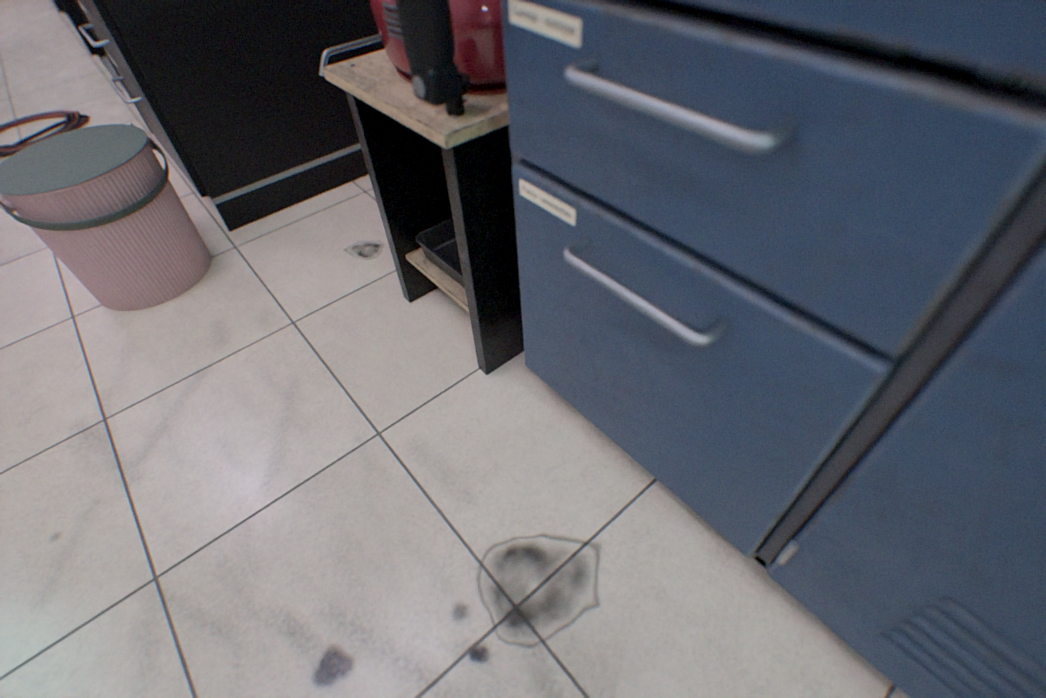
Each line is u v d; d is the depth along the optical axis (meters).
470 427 0.968
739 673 0.678
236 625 0.745
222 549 0.825
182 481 0.913
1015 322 0.308
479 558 0.799
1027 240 0.299
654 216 0.498
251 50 1.252
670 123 0.430
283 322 1.189
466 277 0.877
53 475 0.932
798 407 0.478
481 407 0.999
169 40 1.139
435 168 1.051
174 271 1.238
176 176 1.706
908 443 0.406
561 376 0.832
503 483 0.886
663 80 0.414
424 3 0.488
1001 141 0.271
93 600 0.777
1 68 2.666
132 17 1.077
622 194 0.517
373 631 0.733
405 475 0.904
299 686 0.690
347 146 1.548
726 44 0.360
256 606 0.763
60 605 0.773
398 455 0.933
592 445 0.930
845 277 0.379
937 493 0.408
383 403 1.015
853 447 0.476
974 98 0.273
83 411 1.033
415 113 0.702
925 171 0.306
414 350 1.110
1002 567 0.395
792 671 0.676
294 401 1.028
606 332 0.666
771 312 0.448
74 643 0.735
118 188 1.068
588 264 0.562
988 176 0.283
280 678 0.697
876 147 0.320
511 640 0.718
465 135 0.673
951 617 0.459
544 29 0.483
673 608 0.737
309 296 1.248
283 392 1.045
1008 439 0.345
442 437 0.955
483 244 0.836
